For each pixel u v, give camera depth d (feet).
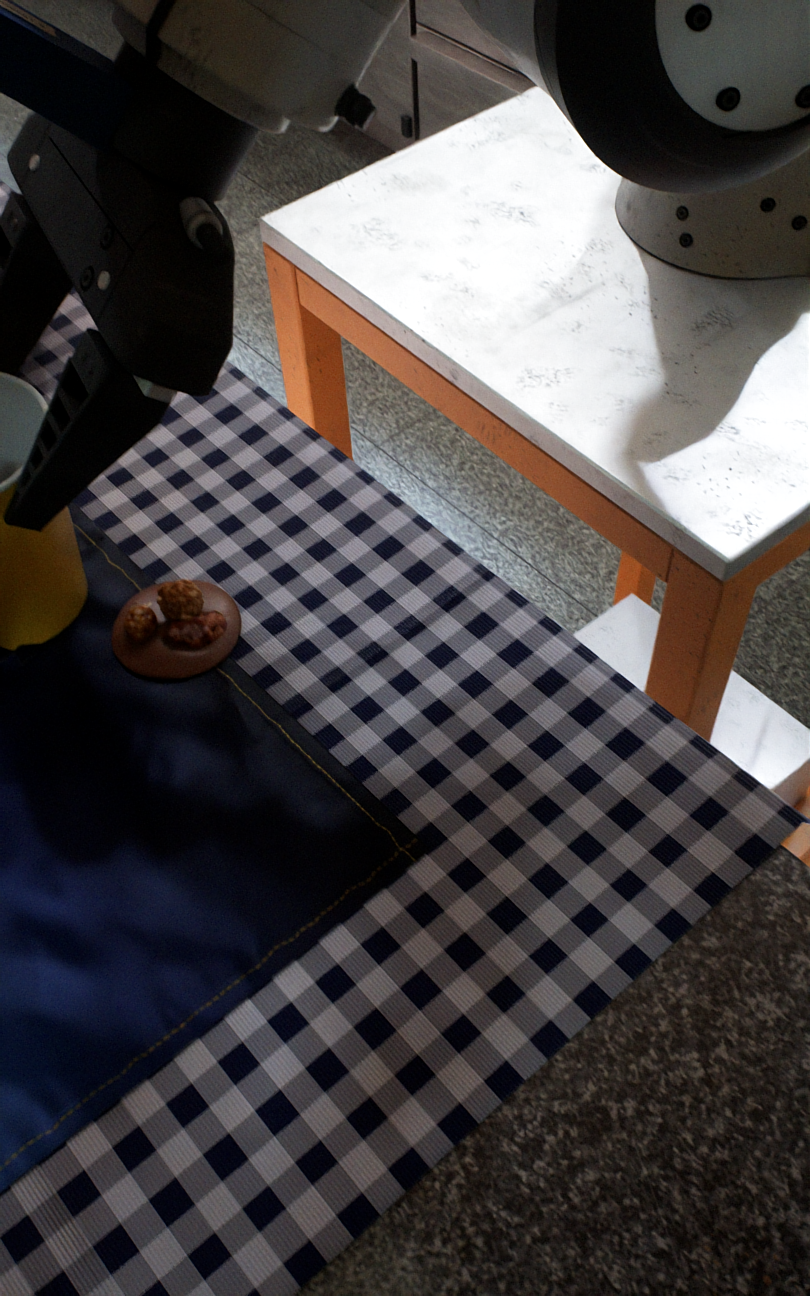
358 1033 1.294
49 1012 1.321
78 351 1.302
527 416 2.058
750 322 2.181
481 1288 1.142
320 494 1.795
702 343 2.151
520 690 1.561
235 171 1.316
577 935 1.351
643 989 1.315
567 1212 1.180
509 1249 1.162
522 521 5.674
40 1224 1.190
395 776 1.490
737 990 1.310
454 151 2.573
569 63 1.020
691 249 2.259
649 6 0.955
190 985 1.333
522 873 1.402
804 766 3.855
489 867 1.408
